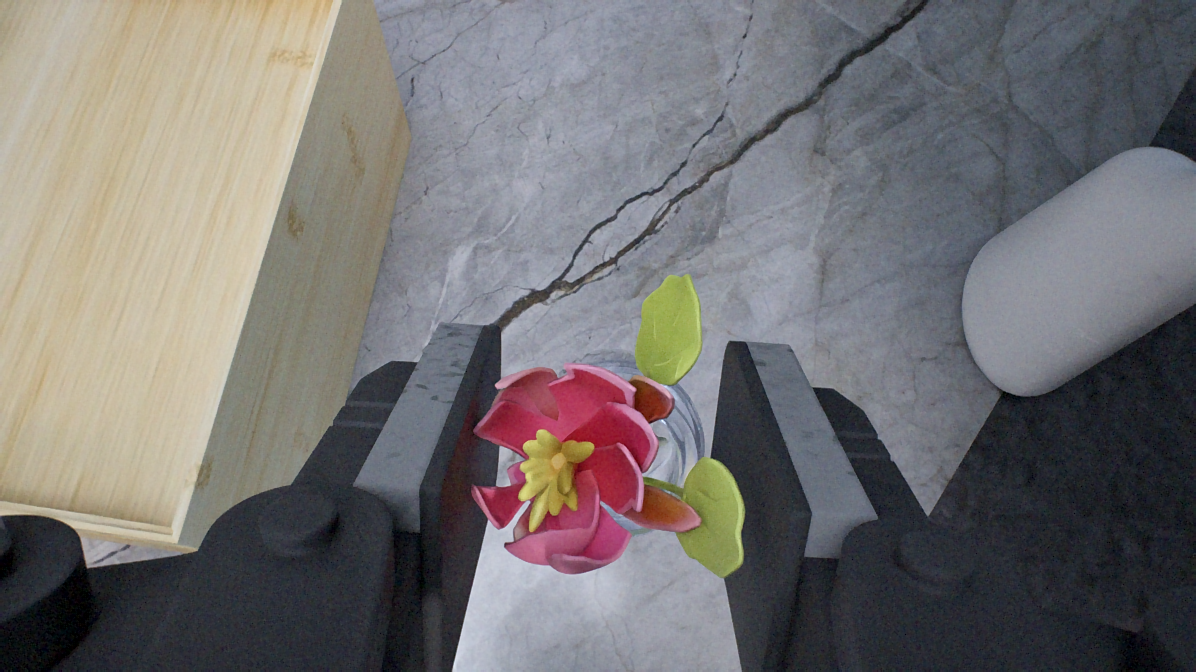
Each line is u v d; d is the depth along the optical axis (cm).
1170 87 54.0
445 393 7.7
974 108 52.5
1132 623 42.4
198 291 32.2
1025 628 5.0
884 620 5.0
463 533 7.6
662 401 7.9
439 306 46.0
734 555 7.1
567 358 45.4
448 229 47.6
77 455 29.8
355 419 7.9
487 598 41.0
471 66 51.5
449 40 52.0
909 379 46.1
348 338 42.6
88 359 31.0
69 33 35.8
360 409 8.1
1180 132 53.0
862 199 49.8
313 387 38.2
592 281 47.1
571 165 49.5
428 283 46.5
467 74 51.3
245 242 33.0
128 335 31.4
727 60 52.7
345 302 41.2
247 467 31.8
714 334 46.4
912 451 44.7
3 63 35.1
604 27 53.0
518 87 51.1
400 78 50.9
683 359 7.7
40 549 5.1
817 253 48.4
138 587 5.6
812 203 49.5
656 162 49.9
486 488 8.3
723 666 40.6
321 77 33.4
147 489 29.6
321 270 36.9
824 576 6.1
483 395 8.4
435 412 7.3
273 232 30.9
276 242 31.3
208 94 35.2
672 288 8.2
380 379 8.8
